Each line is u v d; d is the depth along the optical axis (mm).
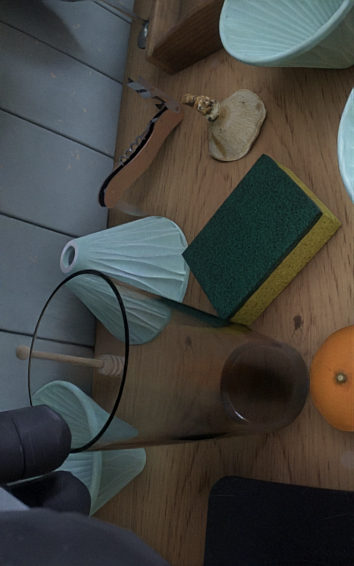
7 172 447
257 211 332
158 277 405
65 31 524
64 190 491
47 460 149
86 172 515
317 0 326
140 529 387
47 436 150
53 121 494
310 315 321
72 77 521
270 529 281
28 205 458
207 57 468
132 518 397
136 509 396
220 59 452
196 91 467
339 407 239
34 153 472
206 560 309
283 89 384
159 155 486
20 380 421
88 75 538
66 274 400
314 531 260
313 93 360
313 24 339
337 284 312
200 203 426
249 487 301
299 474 297
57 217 480
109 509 421
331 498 259
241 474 330
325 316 313
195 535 344
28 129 471
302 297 329
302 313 326
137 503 397
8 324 423
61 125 501
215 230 357
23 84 474
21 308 435
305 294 328
